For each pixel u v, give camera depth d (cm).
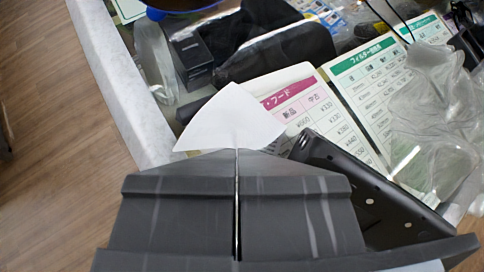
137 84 20.9
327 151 15.4
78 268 89.2
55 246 89.3
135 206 5.0
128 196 5.1
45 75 107.6
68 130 103.6
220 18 61.9
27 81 104.7
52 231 90.7
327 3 72.0
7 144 91.8
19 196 90.7
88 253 92.0
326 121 24.5
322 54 60.7
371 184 15.3
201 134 15.5
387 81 27.7
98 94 110.8
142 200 5.1
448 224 15.8
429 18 34.0
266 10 61.2
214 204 5.2
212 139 14.4
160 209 5.0
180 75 54.1
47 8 117.4
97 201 98.7
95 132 106.1
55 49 112.1
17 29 110.3
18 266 82.2
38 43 111.0
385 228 17.0
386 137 25.5
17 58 106.3
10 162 93.4
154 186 5.2
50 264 86.6
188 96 55.4
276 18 62.1
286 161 8.2
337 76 26.3
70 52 113.3
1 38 106.8
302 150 17.3
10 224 86.3
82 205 96.8
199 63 46.9
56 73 109.1
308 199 5.4
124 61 21.3
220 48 58.6
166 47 37.8
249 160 8.5
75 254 90.5
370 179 15.3
